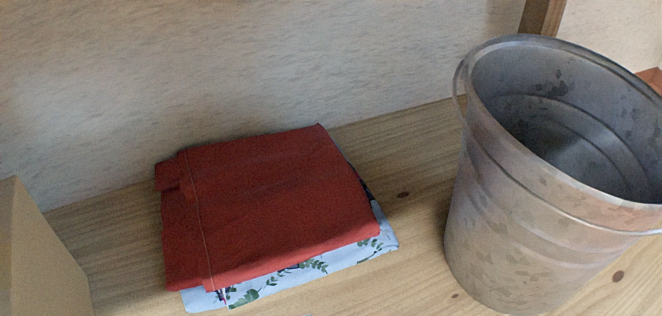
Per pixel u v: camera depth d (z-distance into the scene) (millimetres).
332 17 601
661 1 1008
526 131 526
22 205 322
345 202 539
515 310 444
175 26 502
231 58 574
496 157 334
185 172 583
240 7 527
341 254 511
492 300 451
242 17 538
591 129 475
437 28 705
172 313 448
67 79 469
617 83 426
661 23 1103
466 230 434
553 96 486
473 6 703
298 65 635
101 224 533
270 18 559
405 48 706
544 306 429
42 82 451
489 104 482
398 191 605
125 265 489
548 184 292
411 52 718
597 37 960
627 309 453
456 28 724
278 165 591
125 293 459
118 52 485
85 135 538
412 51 718
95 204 559
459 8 693
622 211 258
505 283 413
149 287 470
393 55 705
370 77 717
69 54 449
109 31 459
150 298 459
